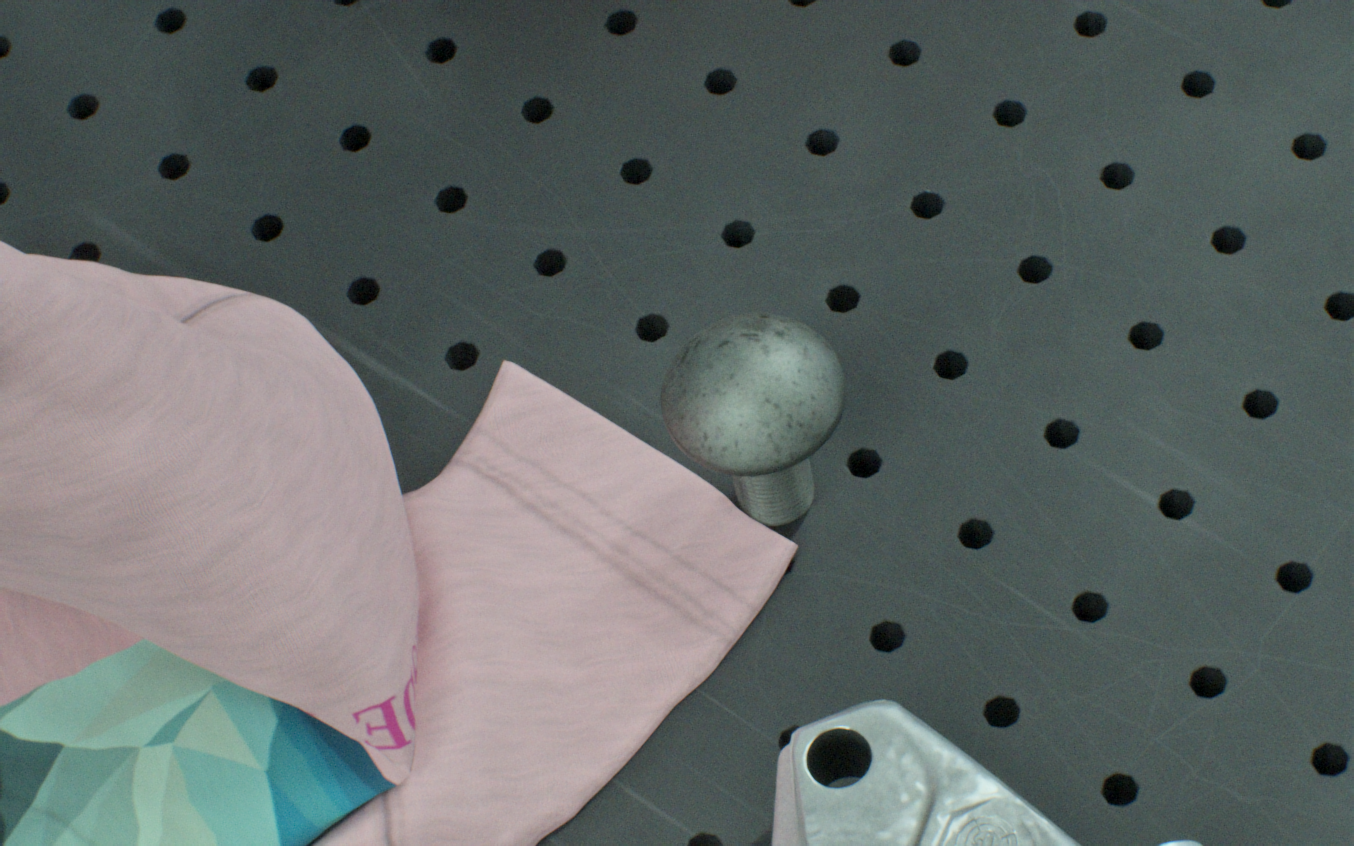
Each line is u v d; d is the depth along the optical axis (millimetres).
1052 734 673
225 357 630
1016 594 688
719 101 751
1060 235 725
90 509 610
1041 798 667
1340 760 669
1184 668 676
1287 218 720
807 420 663
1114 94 740
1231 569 685
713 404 663
